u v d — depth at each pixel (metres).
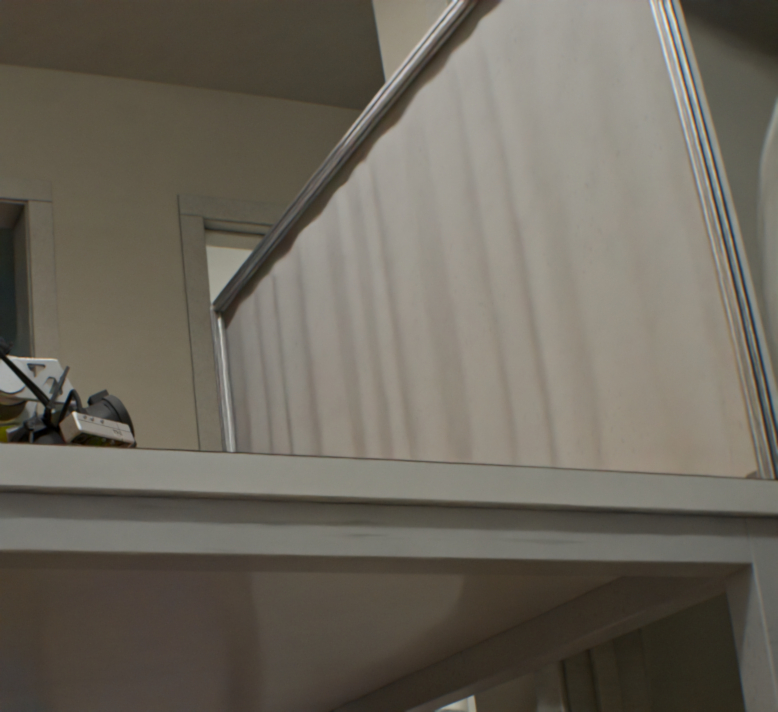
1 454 1.049
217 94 3.513
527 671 1.702
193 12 3.200
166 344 3.251
